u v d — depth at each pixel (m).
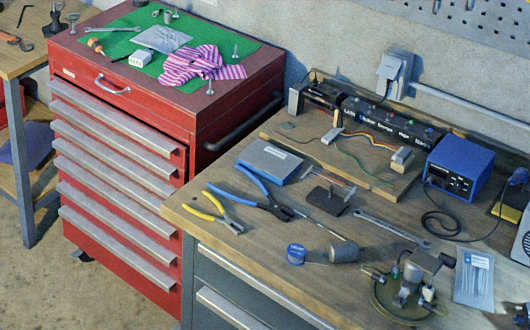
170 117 2.029
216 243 1.686
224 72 2.120
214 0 2.385
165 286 2.258
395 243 1.649
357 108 2.018
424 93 1.959
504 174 1.845
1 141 3.111
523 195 1.766
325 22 2.106
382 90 1.982
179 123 2.010
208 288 1.824
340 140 1.960
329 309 1.497
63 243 2.868
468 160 1.771
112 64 2.183
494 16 1.735
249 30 2.323
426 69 1.929
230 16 2.360
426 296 1.477
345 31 2.068
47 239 2.889
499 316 1.463
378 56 2.020
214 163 1.917
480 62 1.815
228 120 2.093
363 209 1.750
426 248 1.627
